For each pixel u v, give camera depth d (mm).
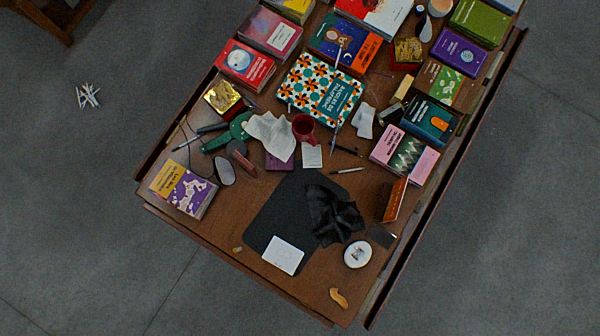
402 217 1300
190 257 2124
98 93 2314
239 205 1306
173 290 2088
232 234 1286
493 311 2071
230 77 1394
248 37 1369
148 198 1309
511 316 2066
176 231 2152
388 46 1425
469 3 1418
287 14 1411
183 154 1340
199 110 1372
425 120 1289
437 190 1555
